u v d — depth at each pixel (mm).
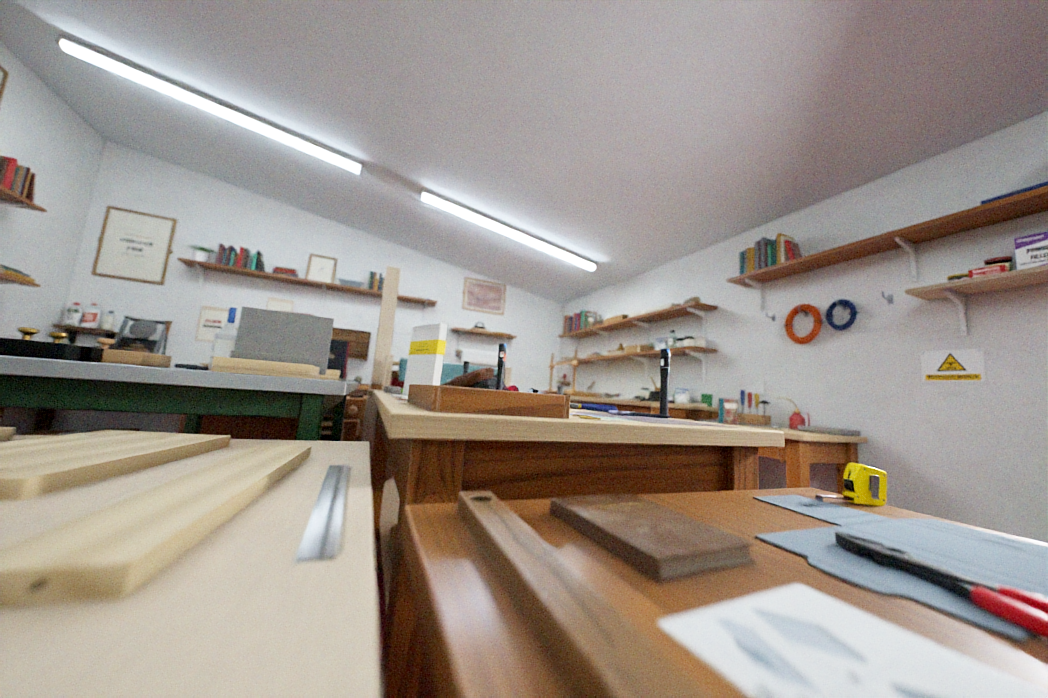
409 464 454
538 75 1859
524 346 4971
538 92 1955
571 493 561
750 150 2021
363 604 203
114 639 163
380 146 2683
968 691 170
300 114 2533
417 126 2400
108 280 3372
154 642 163
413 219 3696
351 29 1836
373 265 4296
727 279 2591
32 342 638
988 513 1534
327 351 952
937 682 175
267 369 760
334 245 4149
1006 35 1312
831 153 1930
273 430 1772
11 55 2548
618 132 2097
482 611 205
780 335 2405
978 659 196
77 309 3198
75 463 372
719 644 191
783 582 268
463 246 4067
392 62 1970
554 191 2755
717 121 1893
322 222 4121
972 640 213
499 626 193
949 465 1651
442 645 183
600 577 254
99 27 2172
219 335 916
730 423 2208
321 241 4100
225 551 251
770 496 535
